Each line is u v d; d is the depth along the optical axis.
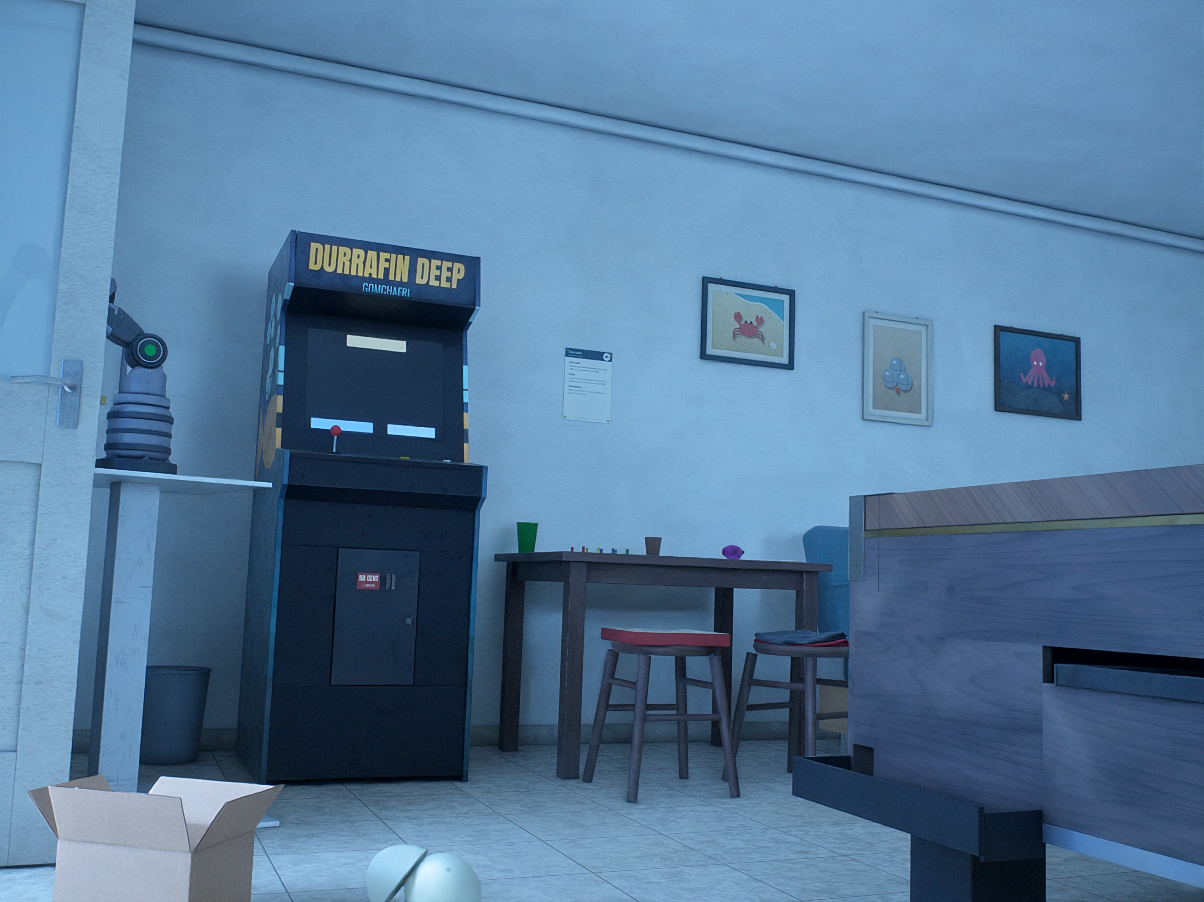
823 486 5.206
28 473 2.490
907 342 5.455
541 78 4.558
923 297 5.523
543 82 4.594
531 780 3.738
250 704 3.781
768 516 5.082
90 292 2.561
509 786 3.614
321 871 2.487
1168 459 6.050
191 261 4.239
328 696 3.536
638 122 4.959
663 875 2.562
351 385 3.851
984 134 4.947
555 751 4.406
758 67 4.394
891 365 5.407
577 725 3.817
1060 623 1.844
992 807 1.951
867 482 5.300
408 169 4.592
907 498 2.228
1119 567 1.744
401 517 3.674
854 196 5.421
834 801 2.149
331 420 3.787
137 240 4.173
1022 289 5.768
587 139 4.910
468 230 4.666
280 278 3.915
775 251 5.223
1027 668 1.903
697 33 4.141
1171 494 1.667
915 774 2.142
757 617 5.014
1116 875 2.694
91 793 1.940
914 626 2.178
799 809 3.398
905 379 5.431
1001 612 1.969
